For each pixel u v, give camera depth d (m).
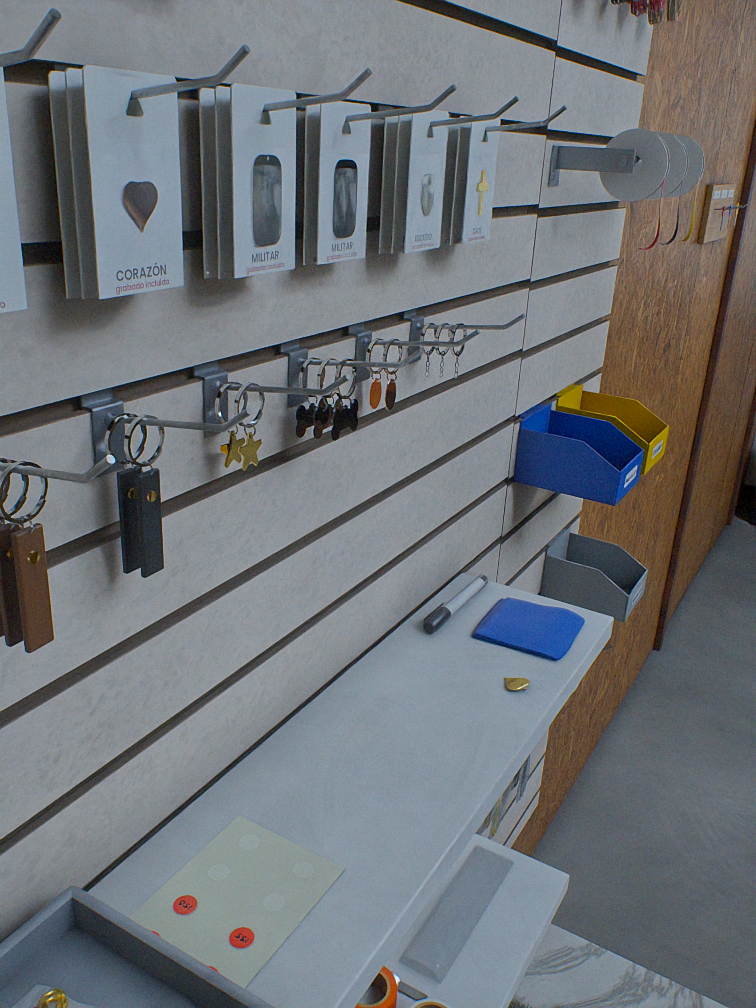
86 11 0.412
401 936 0.561
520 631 0.873
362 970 0.515
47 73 0.415
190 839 0.603
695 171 1.095
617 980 1.613
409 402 0.822
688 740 2.297
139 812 0.590
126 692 0.550
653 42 1.301
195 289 0.519
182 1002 0.482
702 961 1.664
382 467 0.779
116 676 0.538
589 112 1.022
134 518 0.496
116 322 0.472
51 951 0.508
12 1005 0.476
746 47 1.866
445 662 0.826
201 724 0.629
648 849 1.927
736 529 3.639
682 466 2.405
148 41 0.447
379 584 0.830
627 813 2.030
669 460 2.213
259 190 0.494
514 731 0.733
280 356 0.612
